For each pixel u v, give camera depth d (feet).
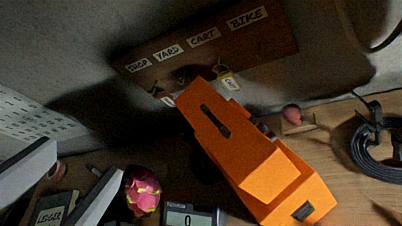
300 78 1.285
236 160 0.708
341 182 1.209
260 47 1.034
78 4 1.025
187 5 0.978
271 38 1.028
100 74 1.427
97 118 1.925
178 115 1.755
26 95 1.725
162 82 1.366
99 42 1.205
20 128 2.252
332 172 1.252
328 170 1.267
